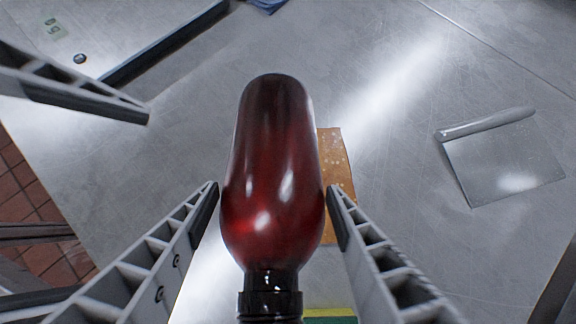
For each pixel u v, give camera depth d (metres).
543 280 0.244
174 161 0.282
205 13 0.338
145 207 0.263
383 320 0.051
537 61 0.339
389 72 0.329
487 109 0.311
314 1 0.374
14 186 1.158
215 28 0.353
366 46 0.345
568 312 0.319
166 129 0.296
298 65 0.332
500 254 0.252
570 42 0.352
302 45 0.344
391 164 0.284
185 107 0.307
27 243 0.478
